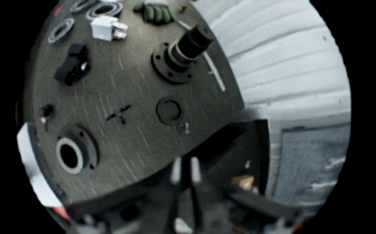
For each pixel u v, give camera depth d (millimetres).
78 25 105
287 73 235
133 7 182
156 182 357
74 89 131
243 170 318
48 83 81
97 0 110
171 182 58
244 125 501
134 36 202
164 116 230
